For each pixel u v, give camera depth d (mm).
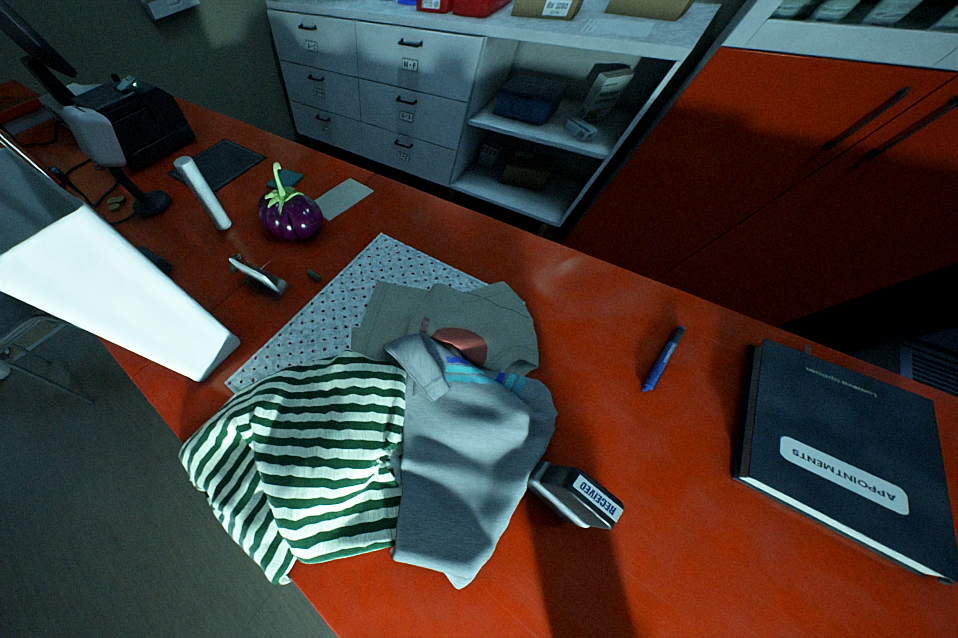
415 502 297
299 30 1432
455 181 1558
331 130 1786
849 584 247
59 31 1067
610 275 428
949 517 248
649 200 1084
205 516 1105
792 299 1031
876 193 768
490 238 487
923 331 989
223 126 788
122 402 1381
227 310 461
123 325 268
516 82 1188
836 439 283
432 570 277
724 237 1025
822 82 704
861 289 909
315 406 330
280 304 457
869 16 645
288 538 272
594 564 268
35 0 994
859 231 831
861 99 689
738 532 270
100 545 1089
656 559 266
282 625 929
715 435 312
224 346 400
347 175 618
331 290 457
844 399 300
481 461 306
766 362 326
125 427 1316
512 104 1191
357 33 1266
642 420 326
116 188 678
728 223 993
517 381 335
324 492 280
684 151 935
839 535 263
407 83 1287
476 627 254
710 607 247
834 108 719
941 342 1142
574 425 329
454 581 259
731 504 281
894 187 745
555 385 354
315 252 509
